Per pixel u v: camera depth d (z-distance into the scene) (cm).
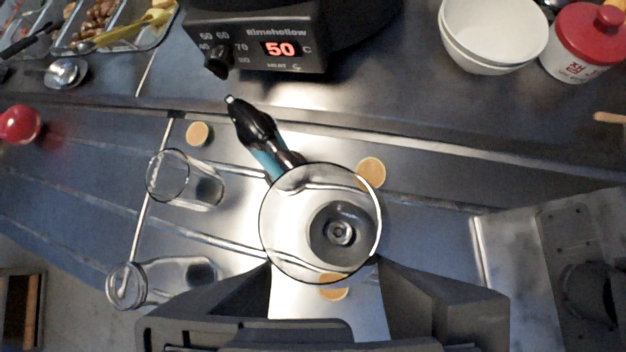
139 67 42.5
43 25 60.1
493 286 27.2
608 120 23.9
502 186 31.2
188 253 37.0
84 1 55.4
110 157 45.0
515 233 28.2
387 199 33.7
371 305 30.7
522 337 24.9
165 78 40.2
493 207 30.7
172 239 38.0
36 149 51.1
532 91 28.5
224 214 37.5
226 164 39.4
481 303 6.6
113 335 121.2
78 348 122.8
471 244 30.2
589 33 22.9
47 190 46.8
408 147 35.3
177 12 44.7
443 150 34.3
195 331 6.4
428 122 30.2
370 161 34.0
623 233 25.1
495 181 31.6
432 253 31.0
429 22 33.9
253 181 38.0
